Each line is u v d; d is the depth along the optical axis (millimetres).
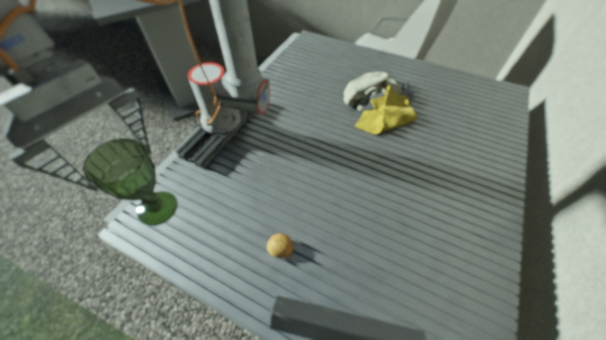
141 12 1660
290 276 807
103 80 382
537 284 908
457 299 756
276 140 1104
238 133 1128
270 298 761
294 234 870
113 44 3151
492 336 715
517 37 1926
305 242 855
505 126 1140
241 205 932
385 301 755
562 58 1277
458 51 2147
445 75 1345
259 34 2795
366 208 928
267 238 876
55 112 353
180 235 871
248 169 1021
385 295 764
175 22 2002
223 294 768
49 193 1985
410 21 1442
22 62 312
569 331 728
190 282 788
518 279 786
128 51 3064
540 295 877
